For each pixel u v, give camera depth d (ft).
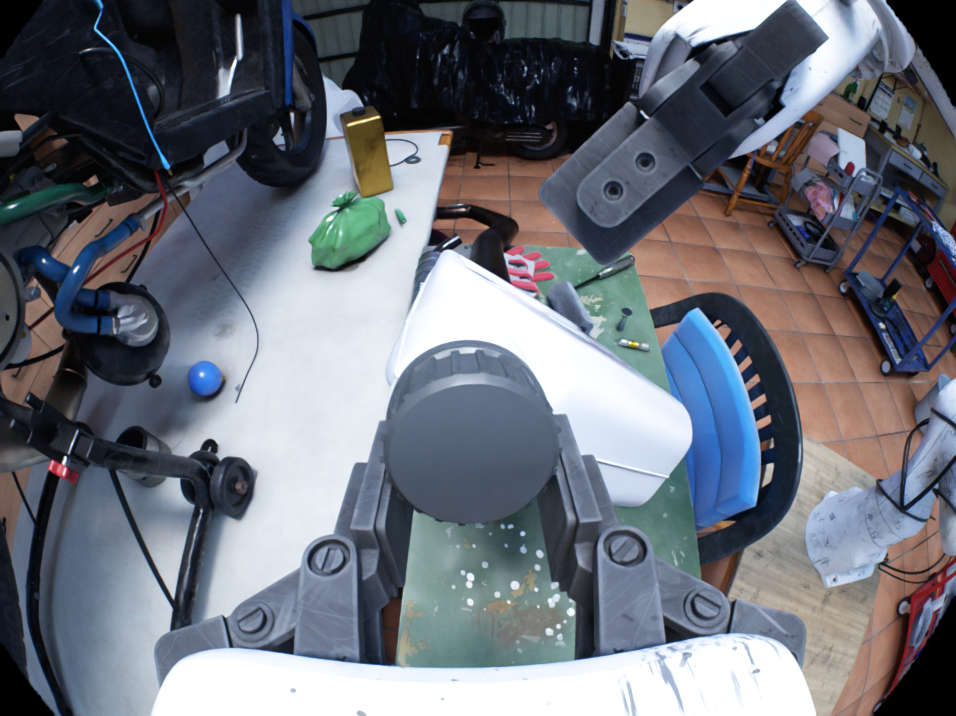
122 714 0.805
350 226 2.275
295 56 2.606
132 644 1.076
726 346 2.045
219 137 1.362
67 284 0.841
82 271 0.878
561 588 0.288
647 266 5.972
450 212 3.242
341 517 0.283
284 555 1.418
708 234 6.525
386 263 2.447
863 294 5.014
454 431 0.255
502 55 5.813
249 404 1.861
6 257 0.661
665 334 5.129
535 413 0.254
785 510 1.357
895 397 4.146
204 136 1.273
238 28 1.622
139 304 1.217
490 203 7.105
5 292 0.639
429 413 0.251
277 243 2.665
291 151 2.930
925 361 4.004
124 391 1.925
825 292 5.602
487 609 1.448
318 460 1.679
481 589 1.502
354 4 6.500
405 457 0.260
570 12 6.450
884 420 3.950
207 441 1.625
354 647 0.176
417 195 2.923
